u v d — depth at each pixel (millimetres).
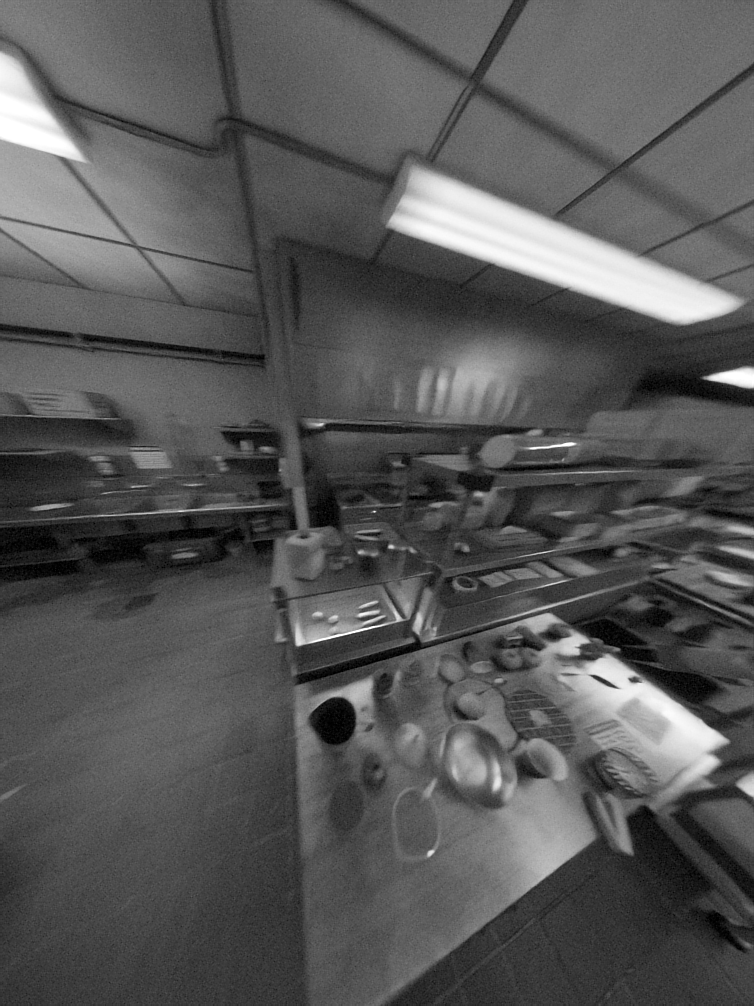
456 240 1039
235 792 1017
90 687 1383
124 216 1061
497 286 1463
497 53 557
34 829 907
